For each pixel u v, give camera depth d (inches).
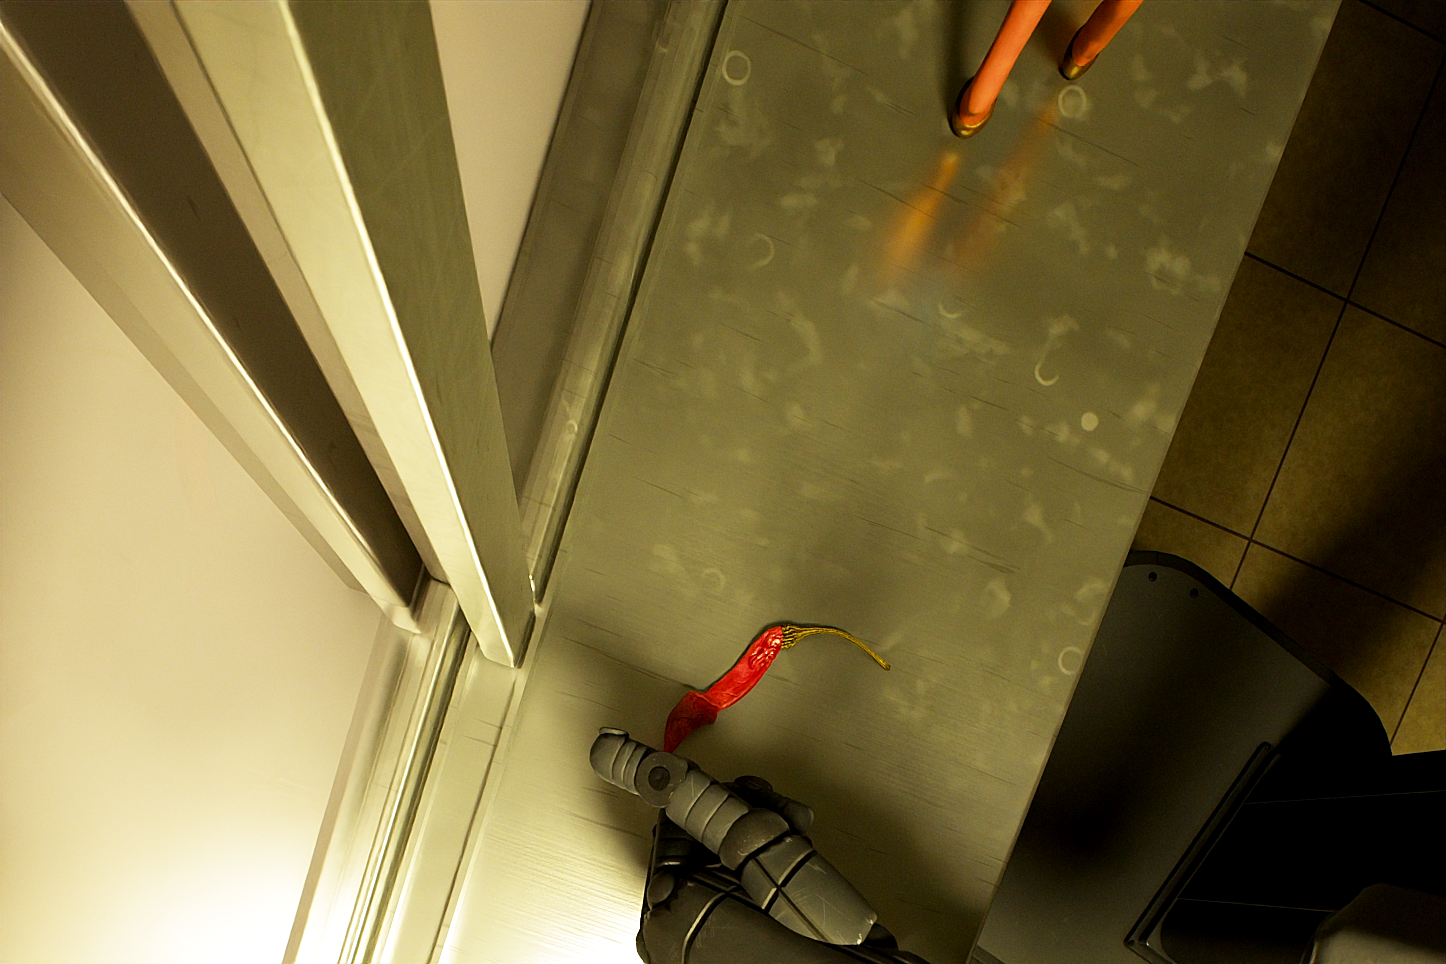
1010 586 12.74
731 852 7.91
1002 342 12.23
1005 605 12.77
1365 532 41.99
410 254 3.97
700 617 12.48
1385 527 42.02
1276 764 32.48
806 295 11.95
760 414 12.14
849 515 12.43
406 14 3.23
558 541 11.89
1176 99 11.93
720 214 11.73
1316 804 29.29
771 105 11.58
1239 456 41.02
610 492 12.14
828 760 12.92
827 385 12.15
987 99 10.86
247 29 2.68
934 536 12.55
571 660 12.44
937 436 12.35
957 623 12.76
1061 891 33.38
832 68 11.56
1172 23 11.78
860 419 12.24
